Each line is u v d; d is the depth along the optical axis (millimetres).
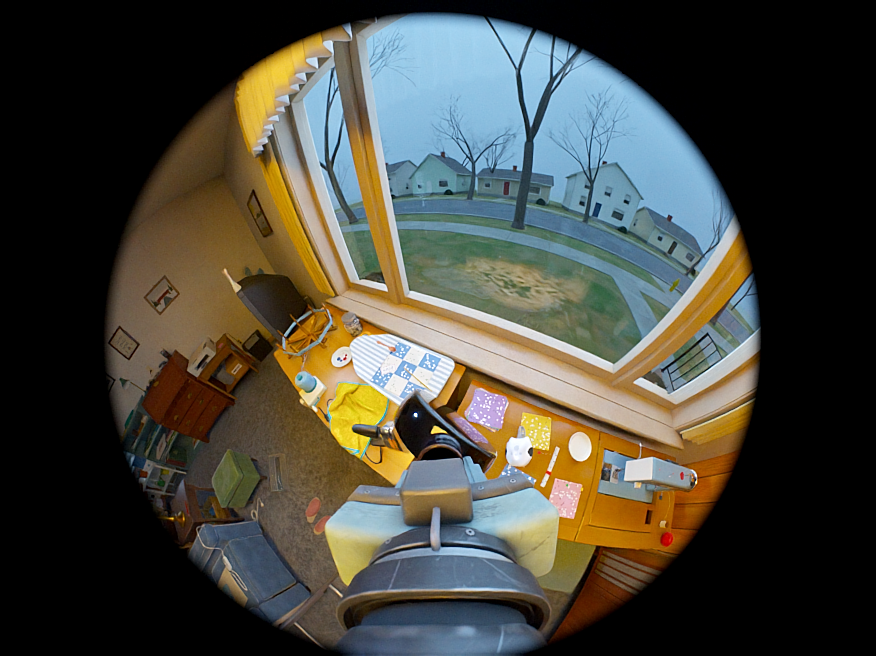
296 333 902
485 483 79
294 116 213
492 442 493
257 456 967
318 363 737
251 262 1382
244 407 1306
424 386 551
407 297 810
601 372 475
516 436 493
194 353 888
